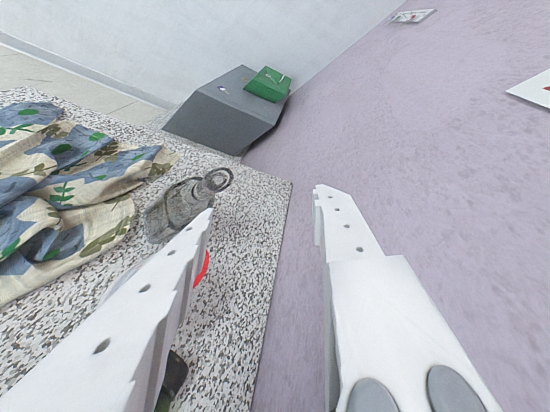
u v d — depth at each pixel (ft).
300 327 0.538
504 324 0.325
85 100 2.966
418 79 1.034
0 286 0.416
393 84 1.180
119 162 0.719
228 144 2.238
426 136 0.722
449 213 0.494
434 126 0.730
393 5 2.627
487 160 0.523
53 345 0.406
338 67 2.488
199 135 2.160
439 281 0.416
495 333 0.324
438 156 0.629
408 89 1.030
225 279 0.635
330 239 0.173
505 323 0.325
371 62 1.753
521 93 0.579
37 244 0.475
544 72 0.578
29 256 0.464
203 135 2.159
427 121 0.773
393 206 0.610
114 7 2.675
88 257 0.492
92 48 3.011
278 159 1.579
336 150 1.077
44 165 0.542
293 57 3.064
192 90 3.432
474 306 0.360
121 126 0.845
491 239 0.408
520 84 0.602
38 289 0.445
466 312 0.361
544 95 0.531
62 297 0.454
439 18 1.430
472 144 0.582
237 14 2.711
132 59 3.109
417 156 0.685
